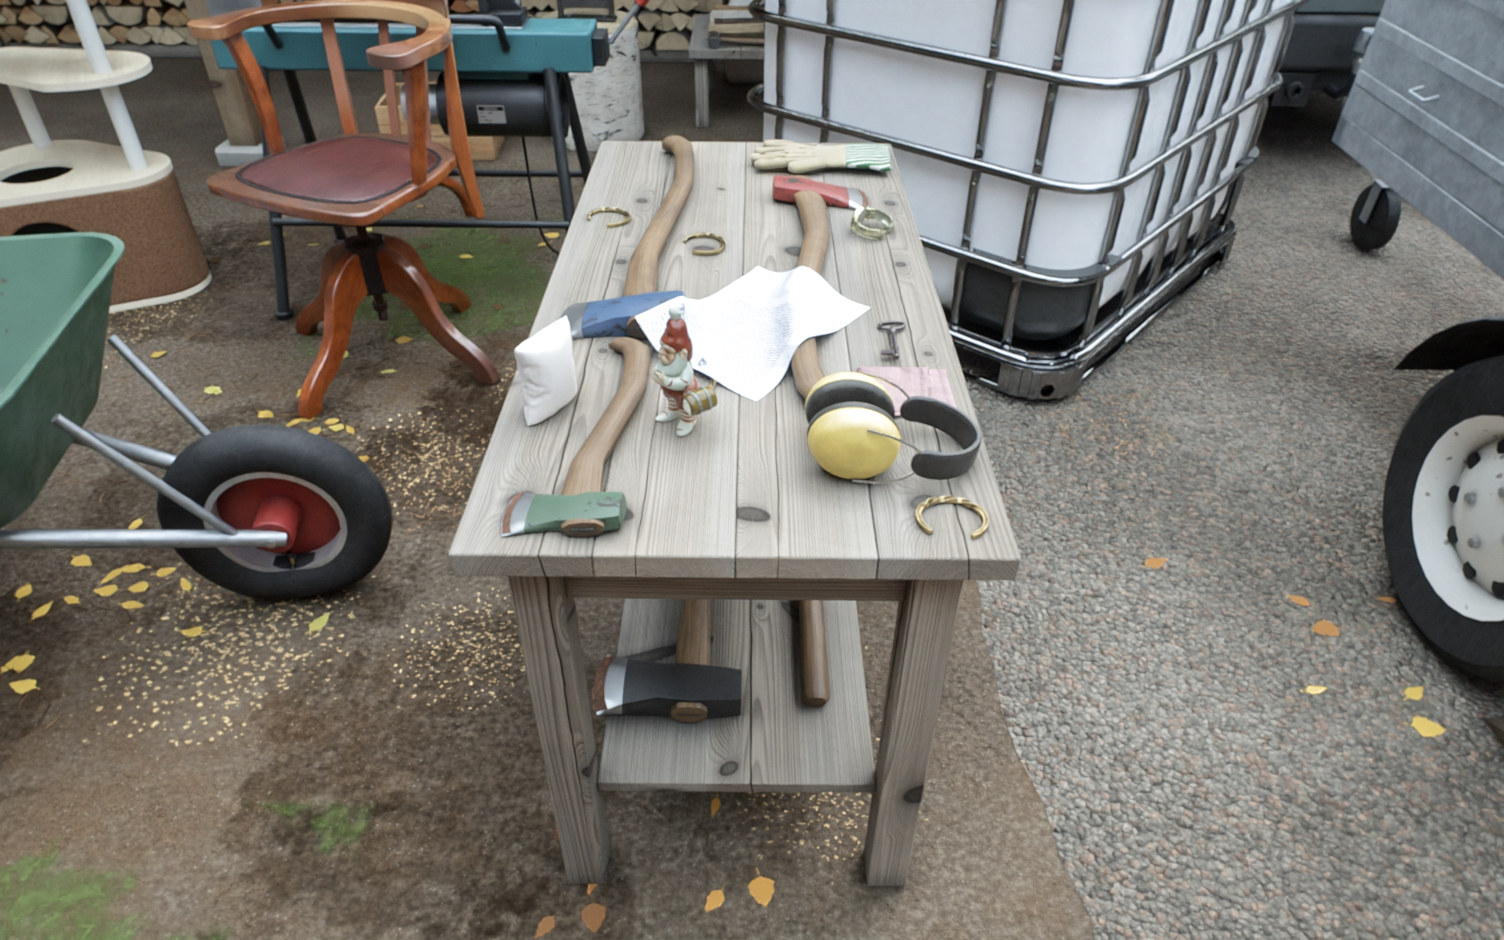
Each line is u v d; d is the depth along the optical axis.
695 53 3.795
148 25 4.697
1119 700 1.664
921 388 1.194
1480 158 1.880
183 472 1.613
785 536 0.981
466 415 2.331
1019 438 2.272
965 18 2.059
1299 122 4.109
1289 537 2.002
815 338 1.297
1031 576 1.904
